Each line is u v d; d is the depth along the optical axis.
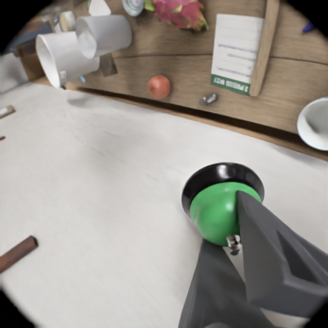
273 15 0.250
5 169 0.453
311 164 0.324
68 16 0.652
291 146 0.372
